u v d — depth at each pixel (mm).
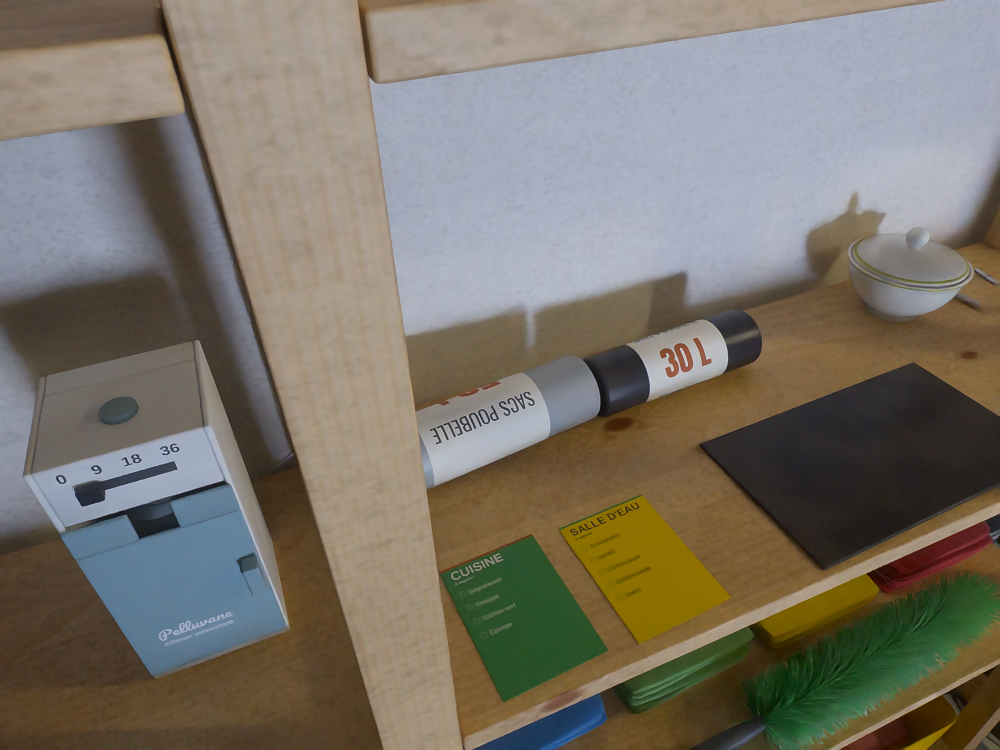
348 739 439
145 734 446
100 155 440
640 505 538
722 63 579
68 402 396
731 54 578
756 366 671
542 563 499
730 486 552
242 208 183
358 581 288
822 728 776
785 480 550
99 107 158
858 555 497
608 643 450
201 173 469
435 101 504
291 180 184
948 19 647
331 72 173
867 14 608
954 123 730
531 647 449
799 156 672
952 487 539
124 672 479
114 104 159
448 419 536
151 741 442
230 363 559
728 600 472
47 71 151
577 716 754
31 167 429
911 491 537
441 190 545
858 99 660
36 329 485
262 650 489
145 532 413
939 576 924
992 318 721
